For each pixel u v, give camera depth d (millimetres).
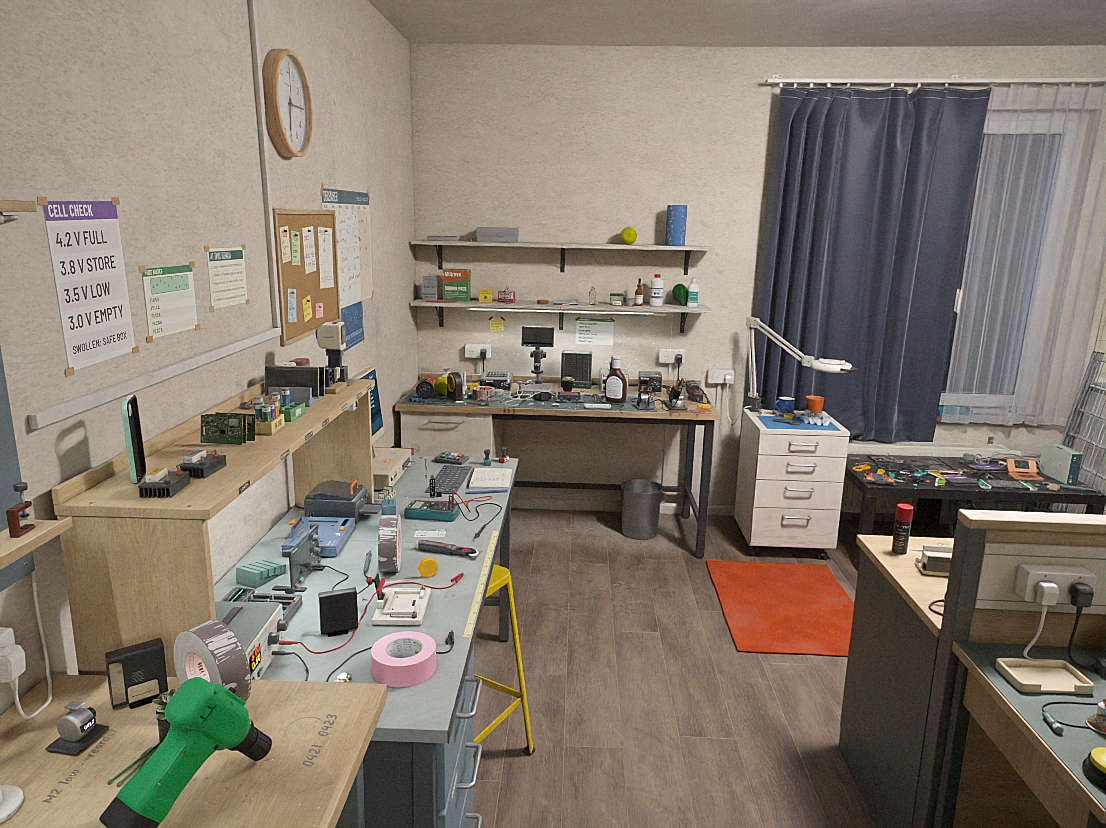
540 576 3753
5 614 1280
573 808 2303
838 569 3905
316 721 1261
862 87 3992
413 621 1778
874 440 4411
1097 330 4244
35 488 1337
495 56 4023
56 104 1367
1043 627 1820
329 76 2785
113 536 1361
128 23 1573
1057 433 4390
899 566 2218
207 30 1893
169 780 1027
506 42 3967
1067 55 3925
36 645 1355
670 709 2767
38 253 1328
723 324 4313
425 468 2712
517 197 4189
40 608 1360
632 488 4337
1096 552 1757
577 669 2995
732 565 3897
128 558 1370
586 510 4600
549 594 3577
